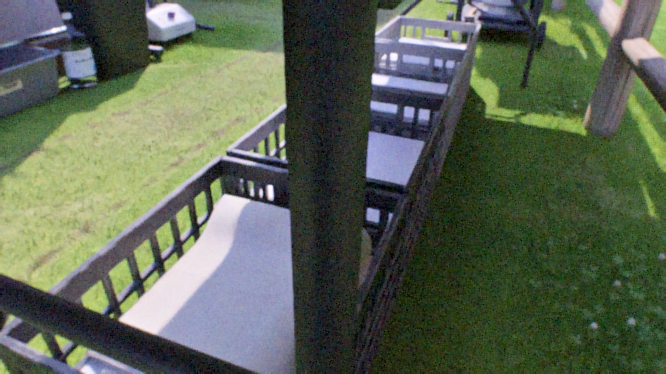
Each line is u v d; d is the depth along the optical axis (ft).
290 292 1.992
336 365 0.550
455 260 3.314
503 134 5.229
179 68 7.118
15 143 4.788
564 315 2.867
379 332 2.525
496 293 3.030
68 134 4.999
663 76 3.430
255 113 5.600
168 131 5.108
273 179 2.681
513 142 5.052
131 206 3.818
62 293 1.803
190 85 6.441
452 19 8.776
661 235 3.524
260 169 2.678
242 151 2.834
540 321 2.822
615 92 4.971
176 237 2.491
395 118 3.952
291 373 1.658
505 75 7.167
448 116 4.050
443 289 3.056
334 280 0.474
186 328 1.978
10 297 0.844
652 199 4.022
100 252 1.980
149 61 7.232
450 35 6.487
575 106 5.827
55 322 0.804
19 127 5.140
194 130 5.143
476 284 3.102
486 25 8.669
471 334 2.729
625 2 4.670
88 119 5.361
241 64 7.347
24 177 4.166
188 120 5.381
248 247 2.411
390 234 2.141
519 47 8.745
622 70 4.839
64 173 4.264
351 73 0.357
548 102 6.175
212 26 9.305
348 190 0.419
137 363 0.750
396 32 6.592
